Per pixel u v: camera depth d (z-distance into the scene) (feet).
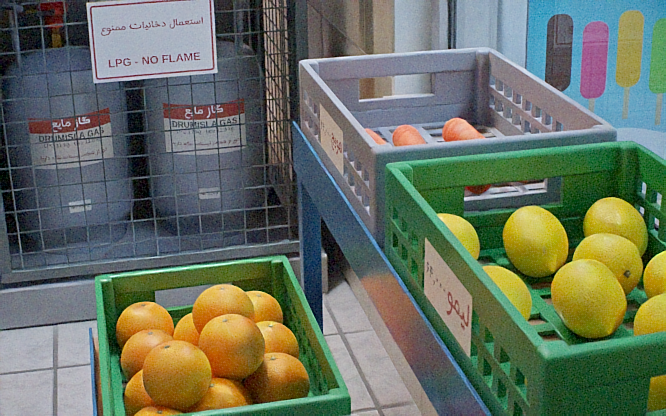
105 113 7.302
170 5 7.078
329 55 8.115
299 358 4.345
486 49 4.392
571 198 3.285
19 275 7.540
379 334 7.426
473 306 2.458
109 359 4.261
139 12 7.048
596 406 2.130
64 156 7.729
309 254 4.597
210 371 3.694
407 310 2.953
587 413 2.132
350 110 4.388
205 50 7.245
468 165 3.148
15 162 7.855
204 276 4.498
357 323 7.693
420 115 4.466
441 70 4.400
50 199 7.848
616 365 2.103
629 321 2.845
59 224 7.923
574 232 3.333
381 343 7.417
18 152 7.790
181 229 8.350
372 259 3.298
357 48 7.229
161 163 8.114
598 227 3.101
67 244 8.079
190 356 3.627
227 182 8.102
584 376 2.095
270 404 3.481
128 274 4.426
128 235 8.436
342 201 3.640
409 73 4.374
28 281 7.678
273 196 9.160
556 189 3.406
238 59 7.952
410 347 2.960
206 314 4.018
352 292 8.159
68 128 7.663
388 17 6.373
